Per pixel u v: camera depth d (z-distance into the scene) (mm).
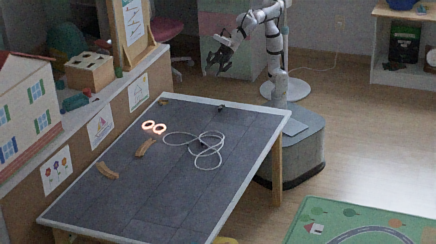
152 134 3316
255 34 4942
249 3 4724
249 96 4867
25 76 2627
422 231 3480
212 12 4869
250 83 5048
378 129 4394
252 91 4934
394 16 4619
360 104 4697
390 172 3962
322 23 5243
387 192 3793
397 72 4846
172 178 2977
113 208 2803
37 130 2752
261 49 5131
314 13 5227
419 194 3764
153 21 5146
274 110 3482
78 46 5180
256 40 4985
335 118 4541
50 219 2755
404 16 4599
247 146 3184
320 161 3967
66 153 2931
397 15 4620
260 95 4874
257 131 3300
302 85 4917
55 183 2886
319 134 3858
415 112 4569
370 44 5182
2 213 2585
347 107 4667
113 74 3350
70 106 3092
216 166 3046
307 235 3489
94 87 3228
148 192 2892
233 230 3555
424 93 4800
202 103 3576
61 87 3290
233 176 2971
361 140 4284
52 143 2858
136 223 2710
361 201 3730
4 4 5206
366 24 5115
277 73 3739
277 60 3749
